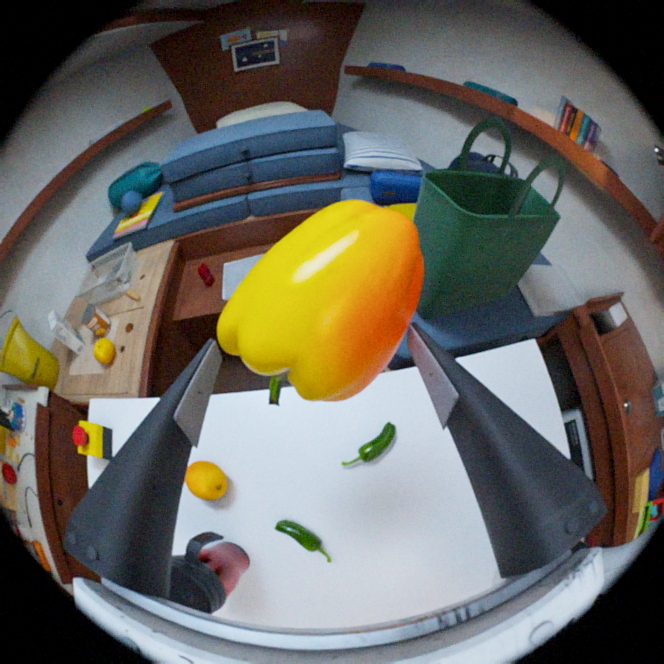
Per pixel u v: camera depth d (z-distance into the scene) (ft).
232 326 0.341
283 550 0.885
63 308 2.425
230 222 3.101
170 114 3.519
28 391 1.200
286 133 2.375
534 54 0.913
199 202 2.821
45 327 2.067
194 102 3.772
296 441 1.187
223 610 0.612
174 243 3.037
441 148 3.321
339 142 3.824
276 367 0.318
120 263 2.492
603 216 1.534
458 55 1.878
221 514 0.965
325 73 3.894
